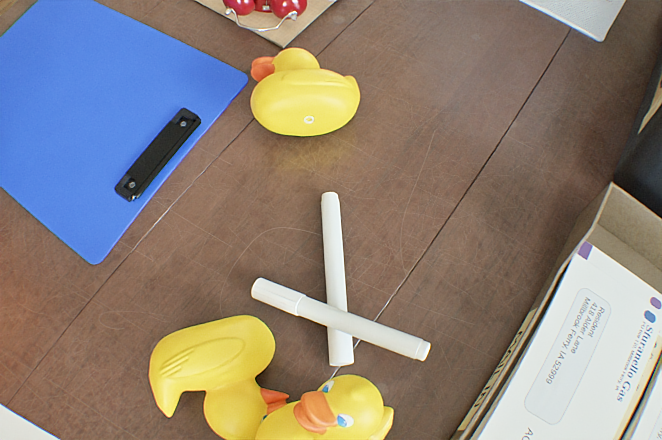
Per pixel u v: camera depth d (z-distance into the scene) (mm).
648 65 518
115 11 527
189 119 464
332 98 419
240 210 437
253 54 503
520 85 495
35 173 446
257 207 438
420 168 455
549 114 482
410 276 417
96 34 513
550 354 374
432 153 461
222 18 523
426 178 451
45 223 426
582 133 475
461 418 372
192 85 484
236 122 471
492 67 503
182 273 415
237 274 415
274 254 422
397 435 368
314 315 378
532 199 445
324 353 392
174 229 429
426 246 427
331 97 419
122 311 401
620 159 452
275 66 452
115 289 408
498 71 501
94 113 472
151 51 502
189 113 465
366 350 393
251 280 414
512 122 478
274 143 462
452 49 510
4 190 442
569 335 380
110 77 489
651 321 383
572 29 532
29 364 379
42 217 429
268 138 464
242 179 448
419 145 464
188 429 366
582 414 355
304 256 422
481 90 491
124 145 458
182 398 375
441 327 401
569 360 372
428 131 470
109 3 536
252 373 348
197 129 464
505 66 504
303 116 425
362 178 450
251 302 407
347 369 387
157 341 392
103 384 377
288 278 415
